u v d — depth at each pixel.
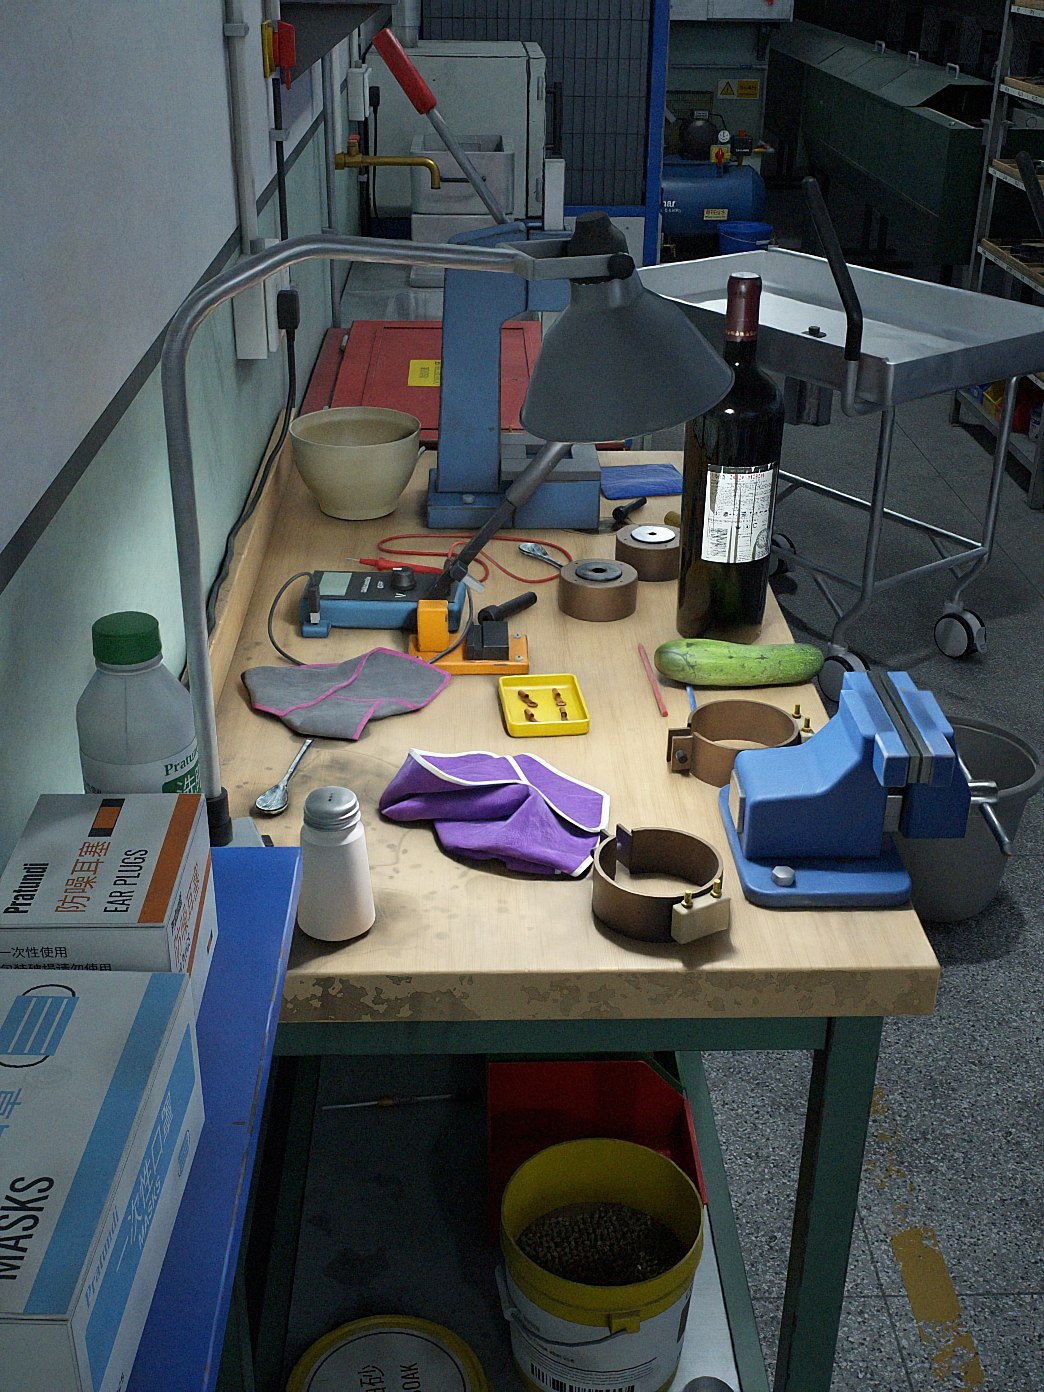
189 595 1.070
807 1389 1.342
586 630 1.636
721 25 7.378
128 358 1.198
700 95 7.354
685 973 1.114
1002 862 2.569
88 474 1.069
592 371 1.073
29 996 0.669
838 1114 1.204
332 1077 1.999
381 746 1.404
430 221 3.317
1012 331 3.362
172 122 1.380
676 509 1.971
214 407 1.600
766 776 1.219
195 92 1.497
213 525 1.591
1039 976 2.512
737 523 1.529
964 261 5.333
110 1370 0.569
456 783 1.258
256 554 1.739
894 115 5.806
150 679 0.822
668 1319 1.505
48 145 0.972
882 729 1.177
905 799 1.214
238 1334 1.290
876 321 3.560
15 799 0.895
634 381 1.069
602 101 4.369
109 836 0.776
